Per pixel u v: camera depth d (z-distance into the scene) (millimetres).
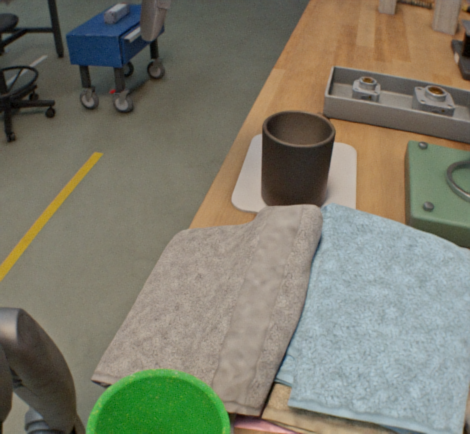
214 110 2553
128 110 2521
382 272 396
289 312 361
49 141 2341
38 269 1666
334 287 383
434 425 307
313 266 416
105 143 2310
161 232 1819
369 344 343
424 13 1237
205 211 557
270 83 822
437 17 1088
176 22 3768
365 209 560
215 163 2167
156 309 402
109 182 2063
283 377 359
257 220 423
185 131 2385
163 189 2022
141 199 1972
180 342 371
